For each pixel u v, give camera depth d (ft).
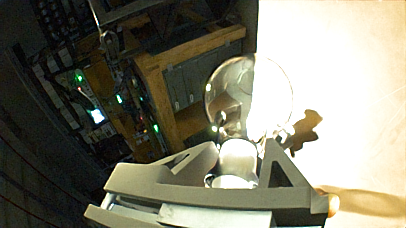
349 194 0.777
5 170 8.018
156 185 0.270
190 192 0.242
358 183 0.705
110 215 0.254
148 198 0.260
